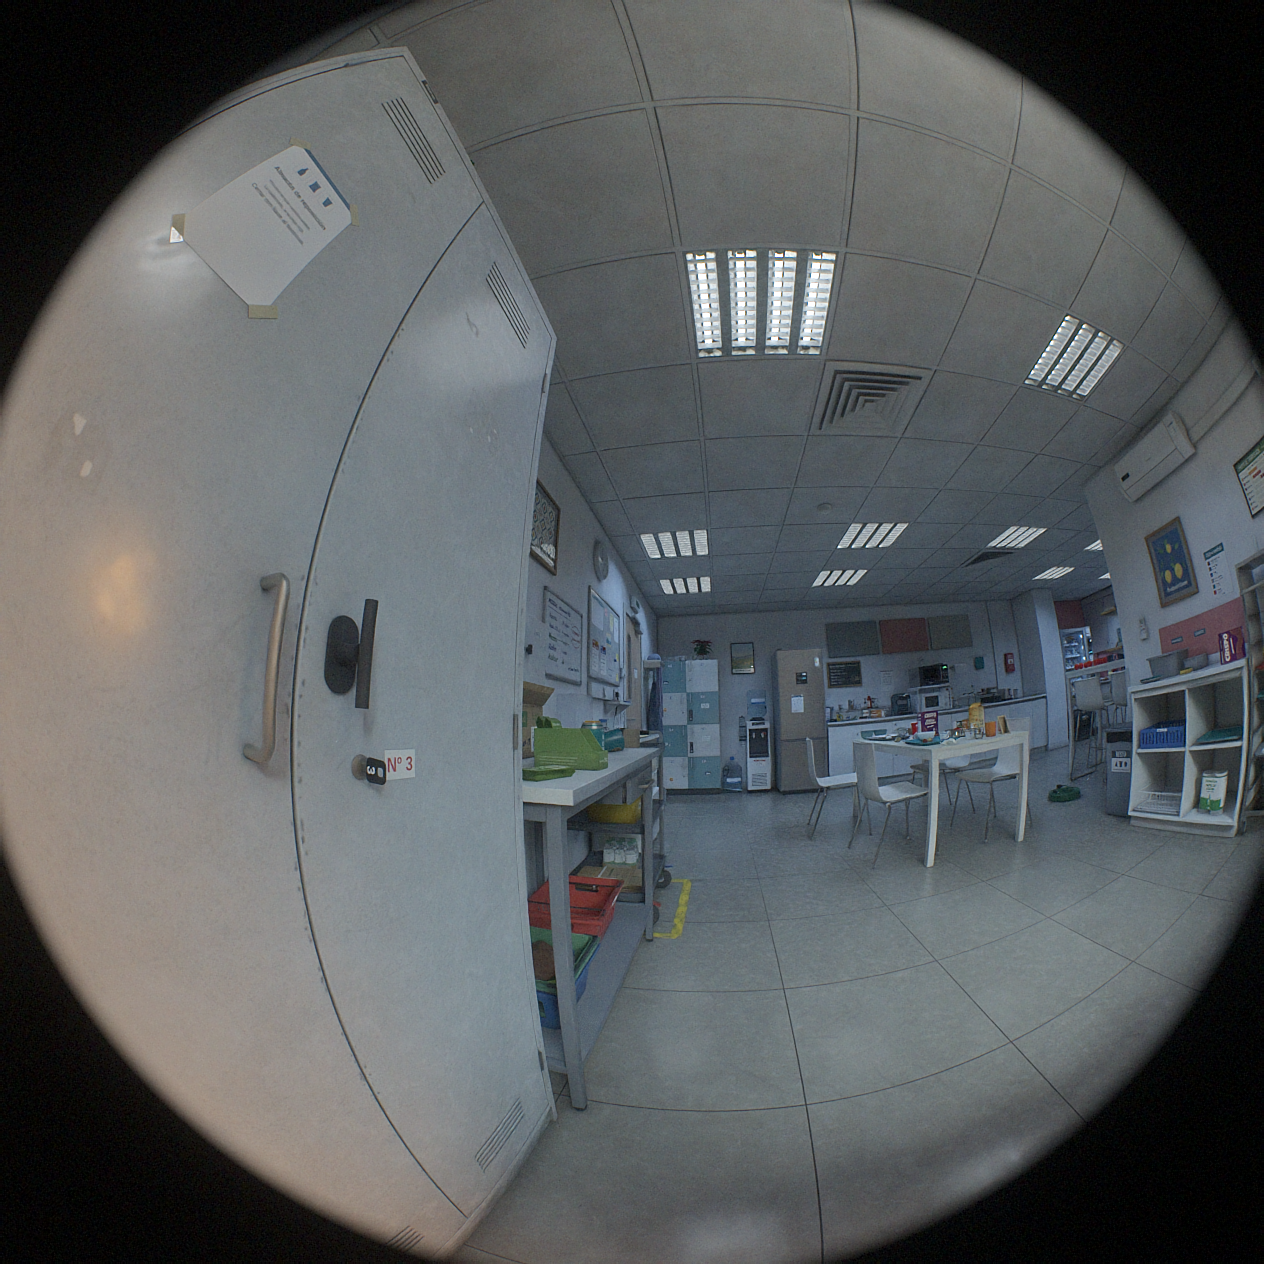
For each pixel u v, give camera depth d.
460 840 0.469
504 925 0.527
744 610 5.924
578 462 2.430
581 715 2.559
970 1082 0.284
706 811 4.171
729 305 1.309
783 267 1.111
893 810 3.233
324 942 0.221
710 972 1.198
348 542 0.333
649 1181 0.252
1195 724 0.674
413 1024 0.274
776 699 5.239
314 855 0.248
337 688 0.310
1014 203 0.421
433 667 0.464
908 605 5.546
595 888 1.732
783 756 4.818
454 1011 0.348
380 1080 0.182
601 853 2.294
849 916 1.478
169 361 0.110
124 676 0.112
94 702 0.085
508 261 0.602
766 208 0.845
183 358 0.121
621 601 3.894
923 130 0.335
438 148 0.289
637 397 1.877
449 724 0.486
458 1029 0.339
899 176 0.565
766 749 5.252
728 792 5.240
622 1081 0.620
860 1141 0.256
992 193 0.440
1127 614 1.579
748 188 0.776
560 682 2.245
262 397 0.209
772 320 1.435
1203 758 0.587
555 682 2.173
